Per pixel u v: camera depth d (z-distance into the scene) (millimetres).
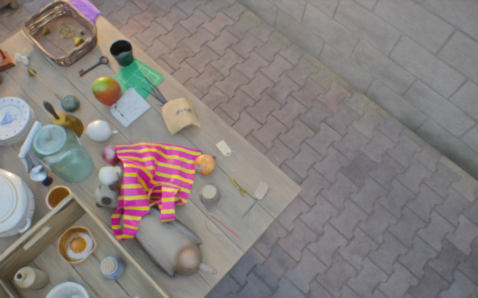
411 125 2333
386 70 2170
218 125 1474
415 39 1881
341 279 2003
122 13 2696
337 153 2294
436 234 2108
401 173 2251
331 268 2025
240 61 2548
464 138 2088
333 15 2177
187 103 1449
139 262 1190
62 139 1414
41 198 1342
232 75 2502
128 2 2739
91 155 1413
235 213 1337
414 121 2290
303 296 1966
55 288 1135
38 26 1623
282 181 1388
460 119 2018
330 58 2456
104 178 1187
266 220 1330
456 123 2057
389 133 2358
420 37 1851
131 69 1567
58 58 1494
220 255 1278
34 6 2711
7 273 1171
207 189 1310
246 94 2453
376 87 2330
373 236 2097
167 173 1382
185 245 1200
